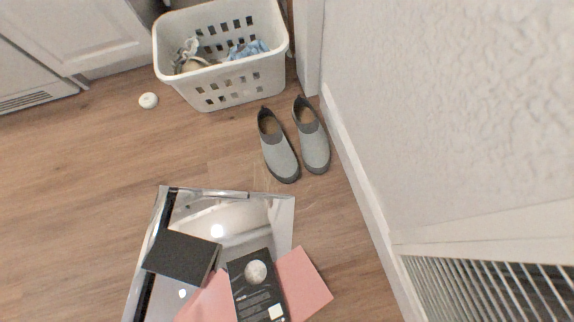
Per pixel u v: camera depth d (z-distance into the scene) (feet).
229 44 3.512
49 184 2.922
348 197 2.545
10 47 2.576
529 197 0.732
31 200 2.864
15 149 3.159
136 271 2.382
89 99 3.362
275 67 2.596
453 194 1.069
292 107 2.832
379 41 1.302
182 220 2.608
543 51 0.591
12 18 2.378
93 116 3.246
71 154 3.053
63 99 3.405
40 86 3.100
